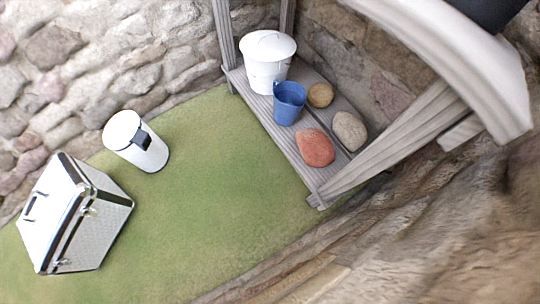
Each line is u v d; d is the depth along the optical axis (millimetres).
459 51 96
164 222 680
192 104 946
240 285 553
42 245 310
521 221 72
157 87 809
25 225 322
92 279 524
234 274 611
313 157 588
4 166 407
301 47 931
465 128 127
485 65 86
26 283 405
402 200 354
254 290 347
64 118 548
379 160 276
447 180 245
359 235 331
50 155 600
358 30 574
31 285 412
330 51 758
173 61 748
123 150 549
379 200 486
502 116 83
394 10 127
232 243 663
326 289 184
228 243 662
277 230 690
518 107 70
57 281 473
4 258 412
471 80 98
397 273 136
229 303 387
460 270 78
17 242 494
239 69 832
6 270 383
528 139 108
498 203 105
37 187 388
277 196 750
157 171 770
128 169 770
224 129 882
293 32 904
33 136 474
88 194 433
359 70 672
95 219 485
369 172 313
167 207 708
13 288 351
